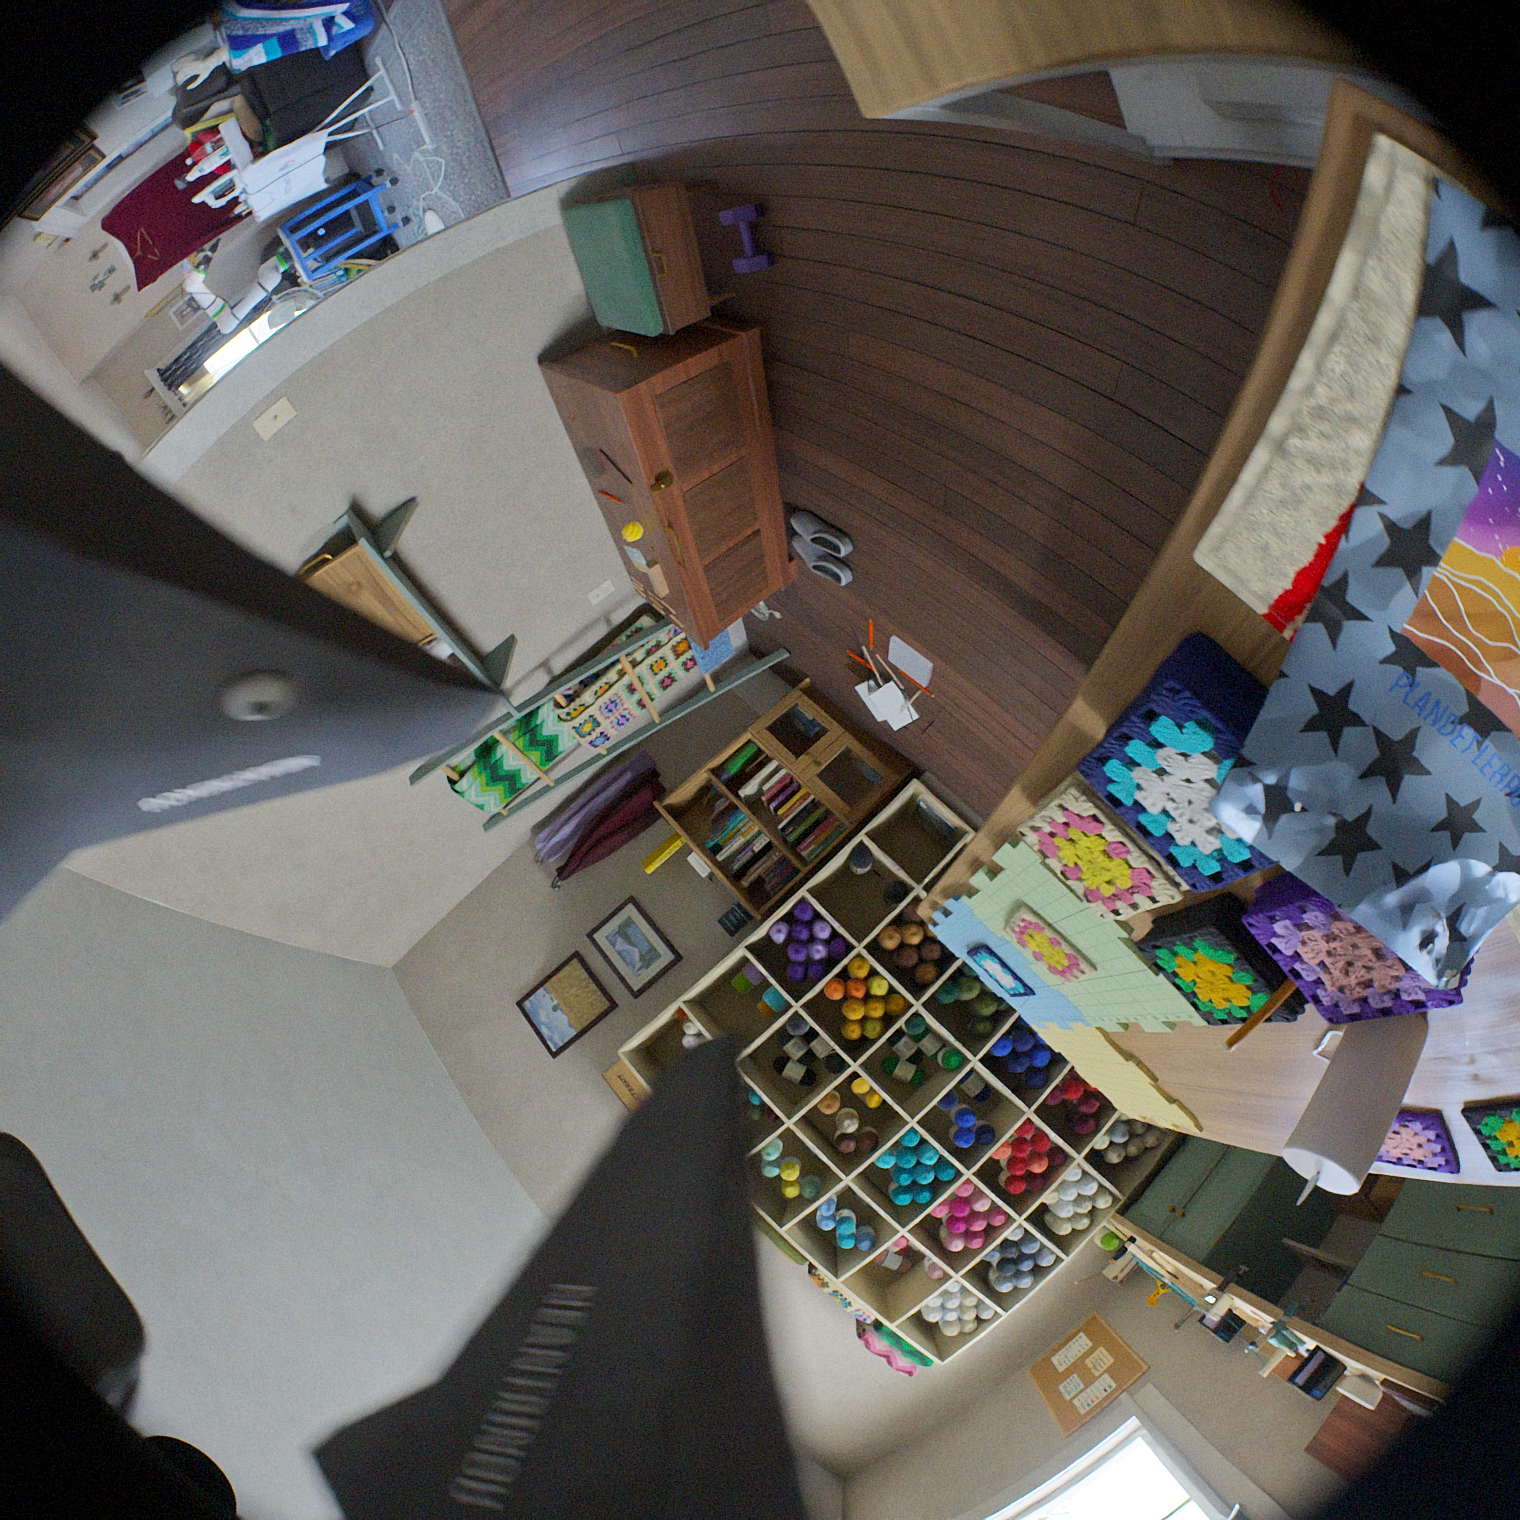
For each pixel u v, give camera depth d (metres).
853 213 0.755
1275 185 0.214
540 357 1.295
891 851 2.641
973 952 0.917
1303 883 0.221
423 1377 0.763
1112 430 0.763
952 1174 1.705
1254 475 0.148
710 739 3.052
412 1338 0.883
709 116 0.682
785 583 2.106
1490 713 0.088
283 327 0.713
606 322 1.196
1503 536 0.057
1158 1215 1.277
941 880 0.852
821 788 2.540
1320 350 0.088
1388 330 0.059
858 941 2.481
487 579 1.740
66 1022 0.582
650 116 0.742
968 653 1.635
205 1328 0.353
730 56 0.502
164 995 1.056
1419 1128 0.167
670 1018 2.244
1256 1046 0.369
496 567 1.734
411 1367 0.770
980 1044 1.983
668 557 1.621
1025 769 0.462
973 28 0.090
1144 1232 1.239
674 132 0.766
